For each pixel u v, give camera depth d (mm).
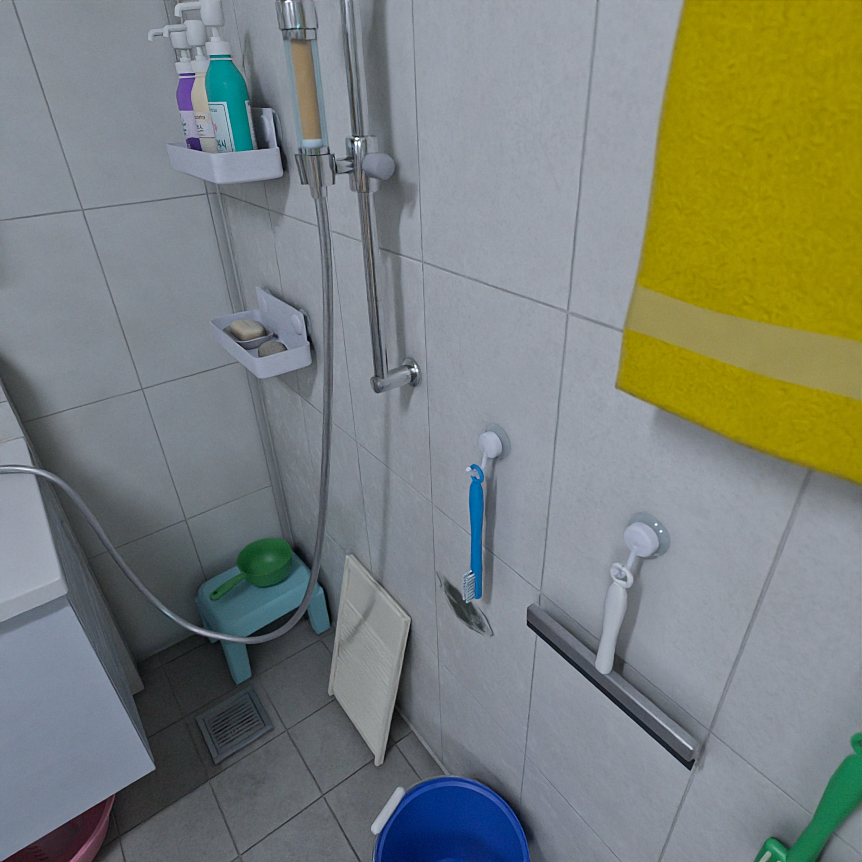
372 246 728
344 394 1104
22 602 797
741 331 364
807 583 472
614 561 651
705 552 544
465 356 747
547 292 594
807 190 311
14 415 1130
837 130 290
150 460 1445
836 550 444
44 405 1252
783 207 323
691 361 397
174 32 956
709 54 322
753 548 501
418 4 602
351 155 668
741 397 376
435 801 1136
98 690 952
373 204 705
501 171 588
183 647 1703
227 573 1660
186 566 1636
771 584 499
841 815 474
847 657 466
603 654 654
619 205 493
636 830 801
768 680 536
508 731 1026
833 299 315
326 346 768
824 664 484
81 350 1252
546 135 529
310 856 1235
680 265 377
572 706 826
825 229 308
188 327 1368
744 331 362
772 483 467
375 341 796
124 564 1146
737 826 636
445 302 742
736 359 373
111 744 1013
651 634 642
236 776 1383
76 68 1057
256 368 1077
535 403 668
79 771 996
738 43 309
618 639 692
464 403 785
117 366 1309
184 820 1303
